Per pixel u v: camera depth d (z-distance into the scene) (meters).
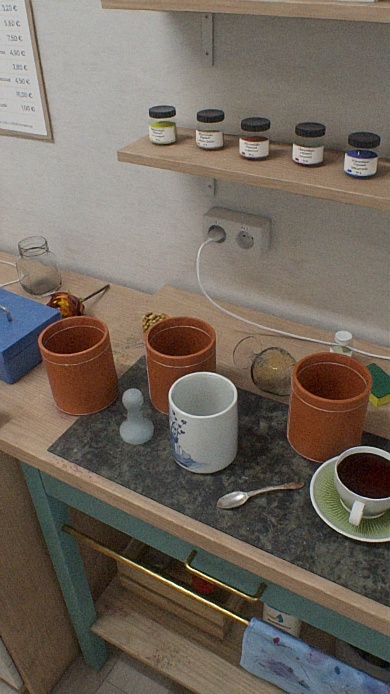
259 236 1.146
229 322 1.257
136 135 1.220
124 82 1.164
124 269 1.455
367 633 0.813
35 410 1.057
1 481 1.098
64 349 1.079
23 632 1.312
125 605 1.470
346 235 1.104
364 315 1.179
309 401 0.873
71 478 0.948
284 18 0.946
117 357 1.173
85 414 1.037
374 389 1.039
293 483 0.900
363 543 0.814
